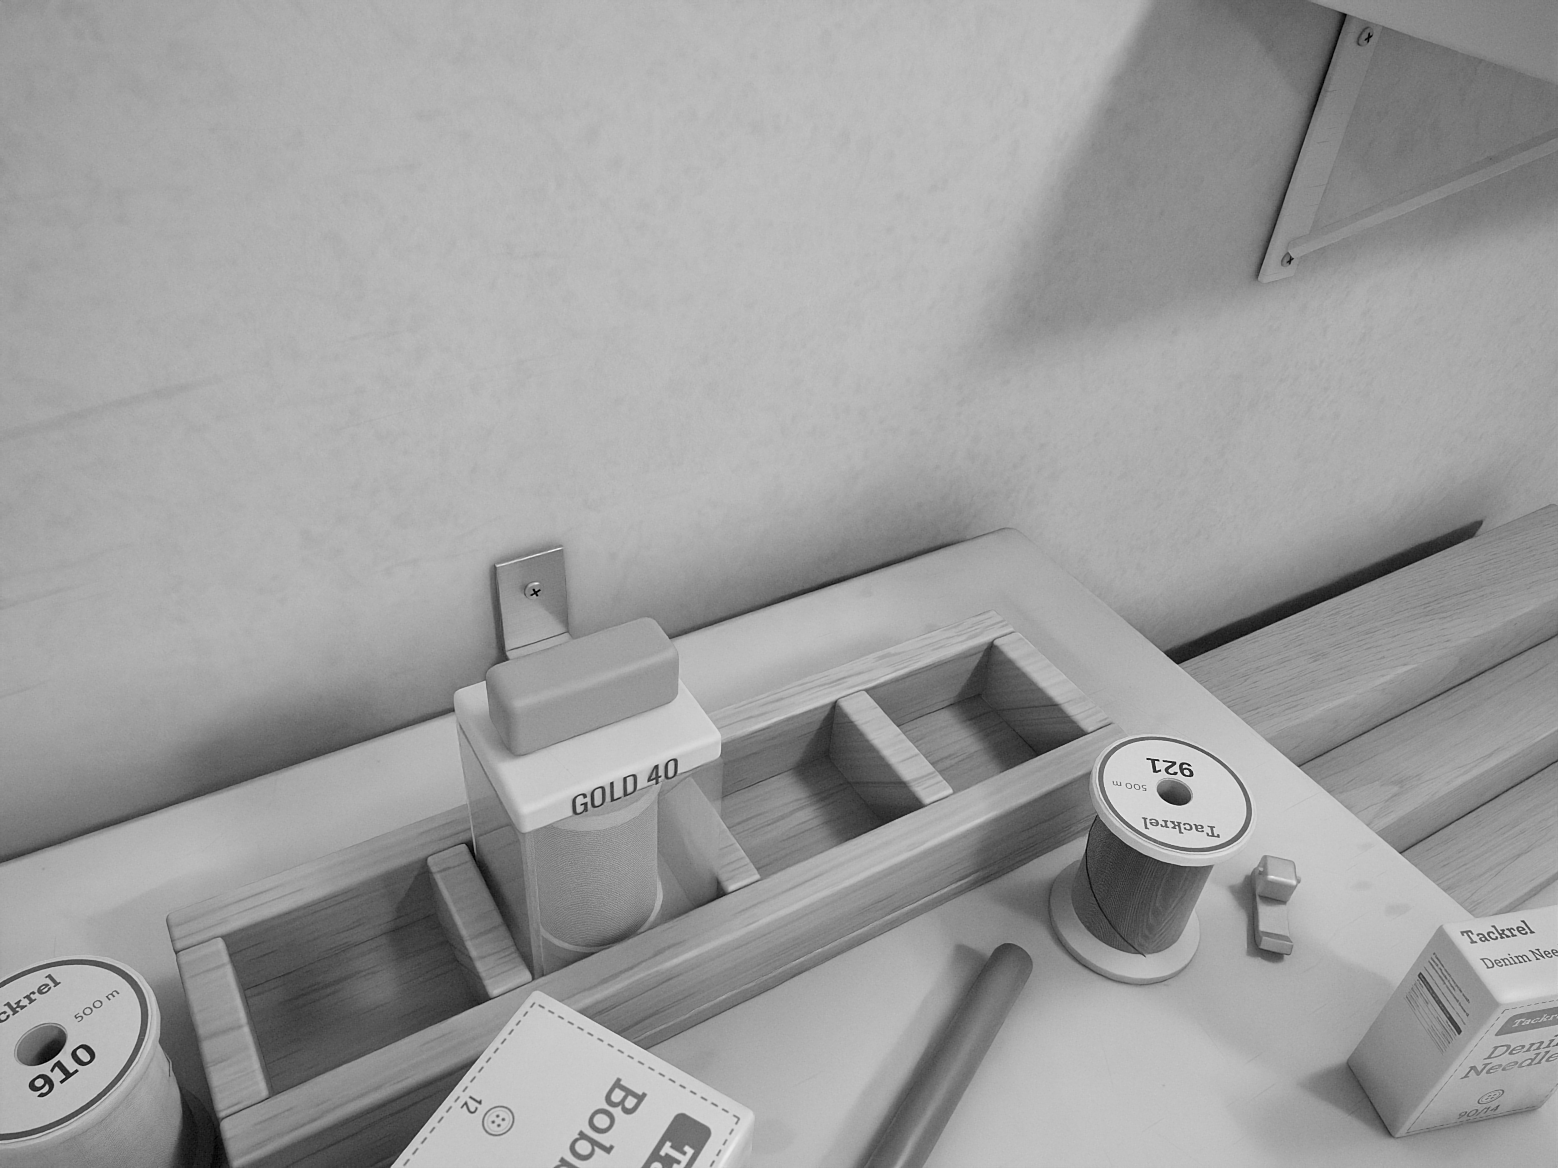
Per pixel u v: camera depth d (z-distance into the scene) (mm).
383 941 328
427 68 303
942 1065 306
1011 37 390
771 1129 303
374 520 372
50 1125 236
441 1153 222
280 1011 310
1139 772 327
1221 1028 333
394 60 298
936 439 485
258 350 323
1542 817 685
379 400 349
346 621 388
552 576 417
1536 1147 313
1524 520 763
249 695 385
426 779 382
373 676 407
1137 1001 338
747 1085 312
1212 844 309
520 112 322
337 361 336
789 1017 327
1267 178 497
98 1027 252
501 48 310
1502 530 752
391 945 327
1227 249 510
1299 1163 305
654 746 276
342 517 365
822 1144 301
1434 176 558
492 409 370
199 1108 293
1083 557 591
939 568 482
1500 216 608
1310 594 750
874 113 380
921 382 461
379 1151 279
